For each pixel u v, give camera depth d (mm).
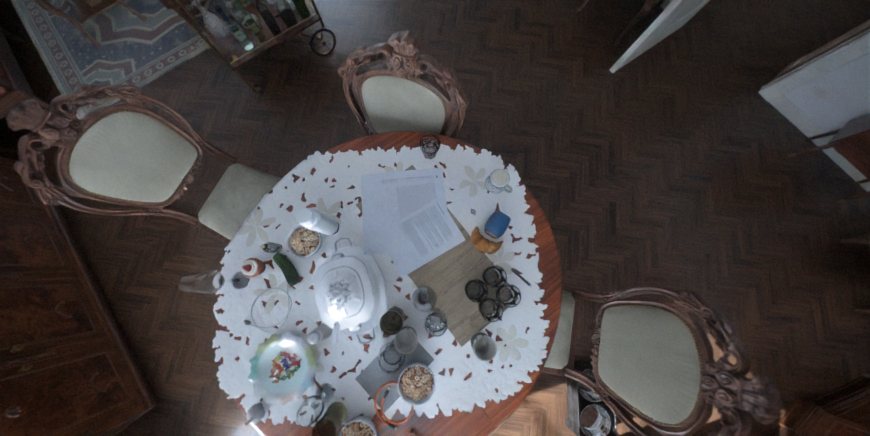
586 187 1902
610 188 1901
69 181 963
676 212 1866
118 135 1024
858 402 1514
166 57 2111
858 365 1663
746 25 2200
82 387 1332
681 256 1803
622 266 1789
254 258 980
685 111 2029
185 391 1630
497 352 958
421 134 1132
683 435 791
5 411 1082
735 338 754
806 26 2203
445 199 1072
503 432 1589
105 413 1346
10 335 1234
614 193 1893
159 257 1795
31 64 2106
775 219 1858
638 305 1016
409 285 1005
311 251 969
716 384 746
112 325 1620
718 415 1606
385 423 904
